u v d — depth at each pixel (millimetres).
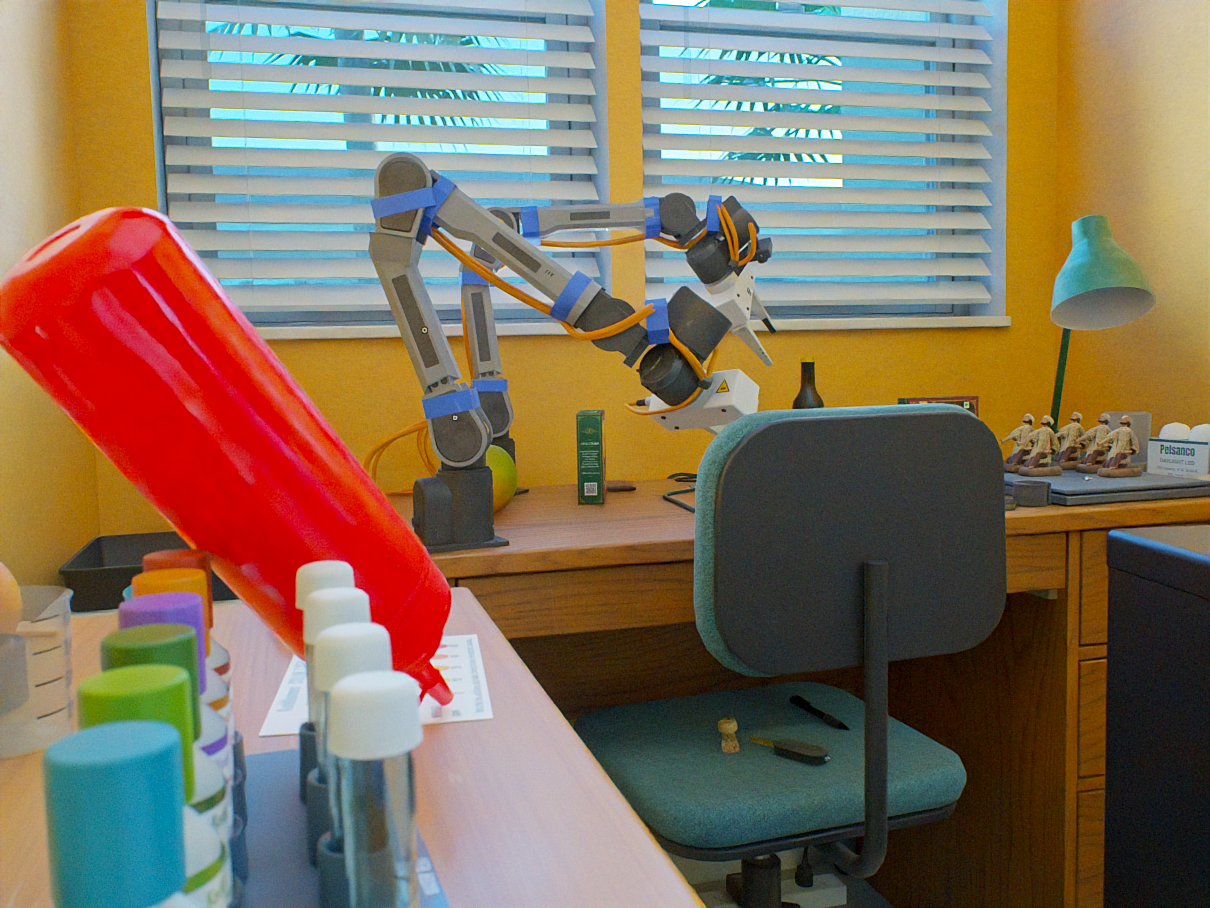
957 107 2051
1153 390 1869
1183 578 660
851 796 1228
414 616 441
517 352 1830
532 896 321
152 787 192
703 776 1267
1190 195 1772
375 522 427
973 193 2096
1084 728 1433
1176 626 668
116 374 356
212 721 318
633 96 1850
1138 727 711
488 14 1893
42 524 1318
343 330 1731
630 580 1248
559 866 339
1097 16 1957
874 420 1132
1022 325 2088
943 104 2049
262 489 390
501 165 1837
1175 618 669
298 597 378
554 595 1226
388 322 1883
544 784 405
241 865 322
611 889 324
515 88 1828
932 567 1170
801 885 1887
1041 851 1486
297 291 1776
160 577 352
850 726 1425
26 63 1349
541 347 1841
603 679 1820
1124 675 725
